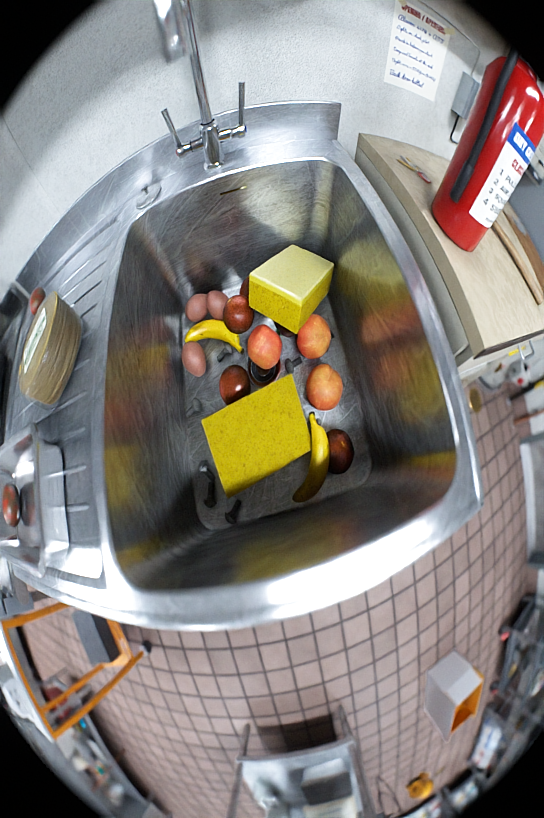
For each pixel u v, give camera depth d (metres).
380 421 0.404
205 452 0.483
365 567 0.184
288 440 0.405
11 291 0.234
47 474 0.173
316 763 0.459
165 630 0.878
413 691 0.722
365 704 0.742
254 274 0.394
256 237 0.460
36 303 0.248
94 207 0.287
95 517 0.202
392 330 0.313
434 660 0.763
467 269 0.241
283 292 0.379
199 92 0.189
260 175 0.336
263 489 0.464
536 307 0.236
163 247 0.396
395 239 0.269
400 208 0.317
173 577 0.219
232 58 0.172
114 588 0.178
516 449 1.011
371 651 0.835
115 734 0.543
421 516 0.192
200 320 0.534
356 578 0.182
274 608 0.178
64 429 0.227
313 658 0.848
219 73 0.192
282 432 0.403
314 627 0.891
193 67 0.147
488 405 1.095
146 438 0.322
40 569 0.121
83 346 0.255
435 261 0.275
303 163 0.329
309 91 0.252
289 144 0.336
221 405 0.505
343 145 0.367
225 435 0.376
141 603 0.176
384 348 0.348
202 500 0.461
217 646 0.869
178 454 0.428
